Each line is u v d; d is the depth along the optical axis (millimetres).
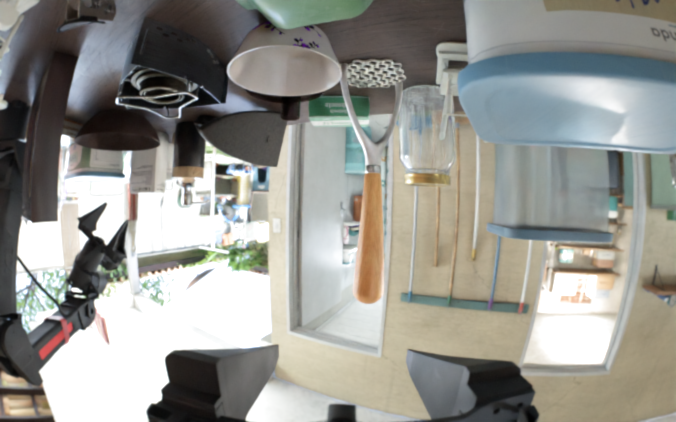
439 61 221
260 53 219
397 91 309
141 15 142
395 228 1838
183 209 5804
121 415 1399
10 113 175
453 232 1663
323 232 2657
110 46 169
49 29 103
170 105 265
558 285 2684
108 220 4083
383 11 172
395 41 217
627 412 908
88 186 3634
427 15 169
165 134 529
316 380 2213
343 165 2961
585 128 115
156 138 400
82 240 3571
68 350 1937
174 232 5600
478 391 84
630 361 987
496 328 1541
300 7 104
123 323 2978
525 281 1389
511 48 83
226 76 268
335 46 234
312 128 2362
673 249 838
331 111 372
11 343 161
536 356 1994
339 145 2849
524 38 78
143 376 2012
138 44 149
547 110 108
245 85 227
